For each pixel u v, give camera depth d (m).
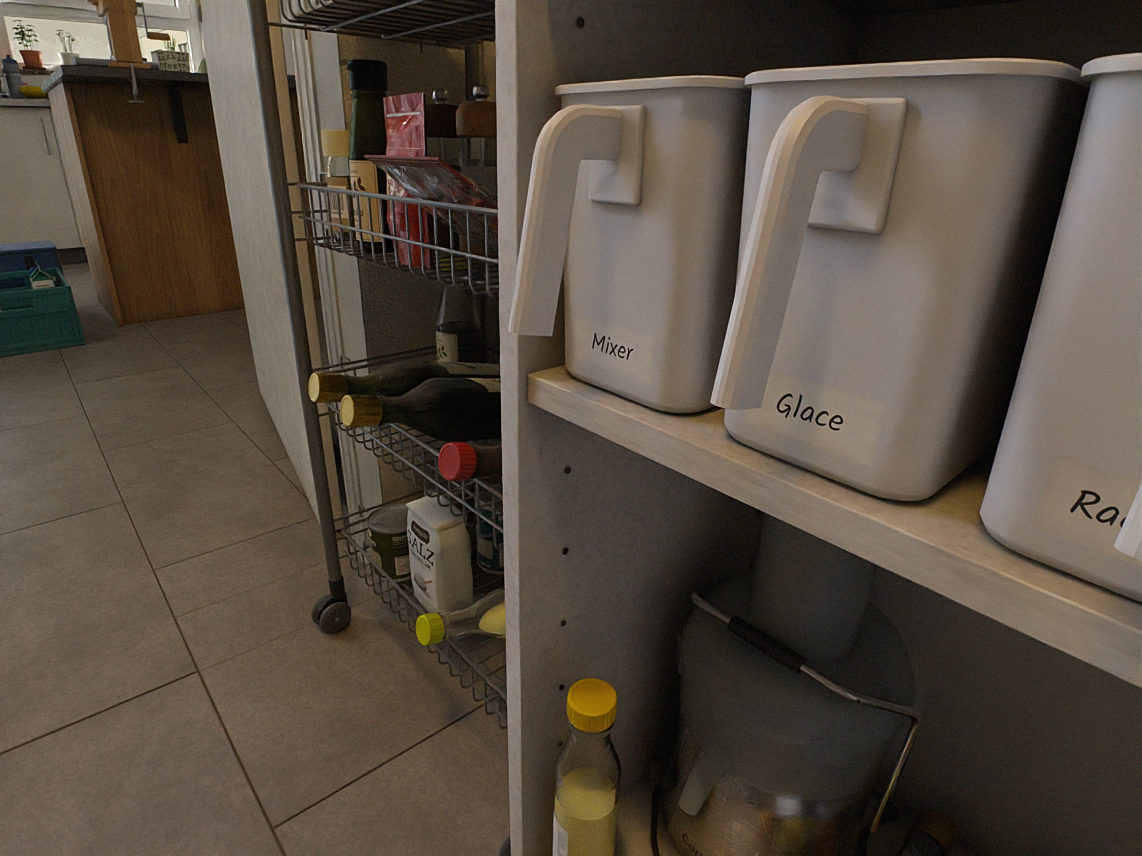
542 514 0.424
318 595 1.036
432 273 0.586
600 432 0.338
